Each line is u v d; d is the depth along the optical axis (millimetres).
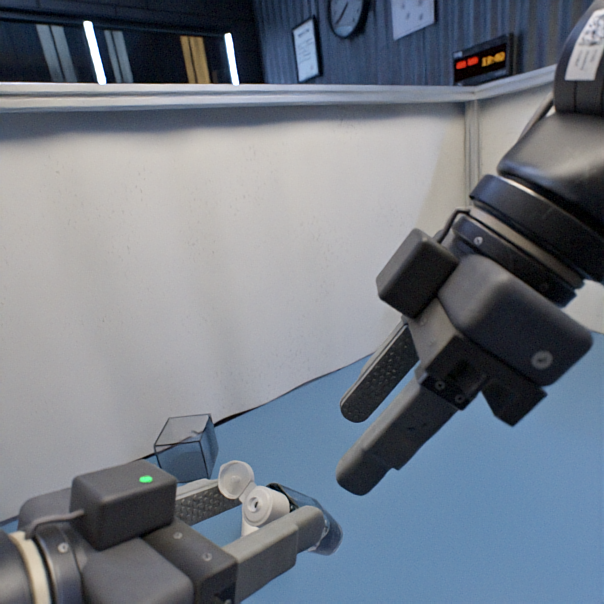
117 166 618
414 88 894
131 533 167
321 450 687
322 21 2358
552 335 146
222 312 769
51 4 2202
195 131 677
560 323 144
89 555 156
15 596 130
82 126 581
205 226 719
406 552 486
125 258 647
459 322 152
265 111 744
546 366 149
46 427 626
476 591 432
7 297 570
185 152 676
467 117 1051
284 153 781
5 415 592
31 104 516
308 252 853
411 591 441
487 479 578
